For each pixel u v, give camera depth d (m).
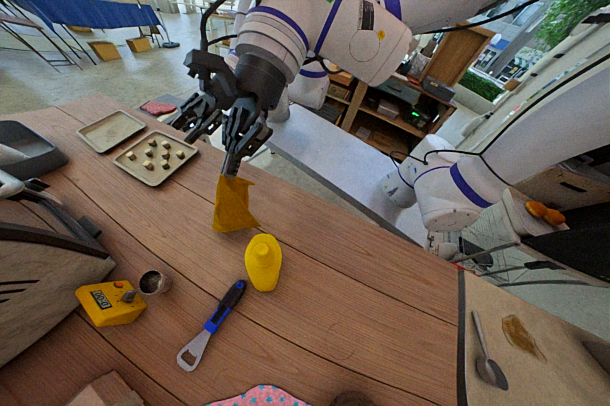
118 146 0.485
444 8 0.212
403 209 0.711
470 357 0.317
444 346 0.327
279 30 0.170
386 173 0.822
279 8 0.160
